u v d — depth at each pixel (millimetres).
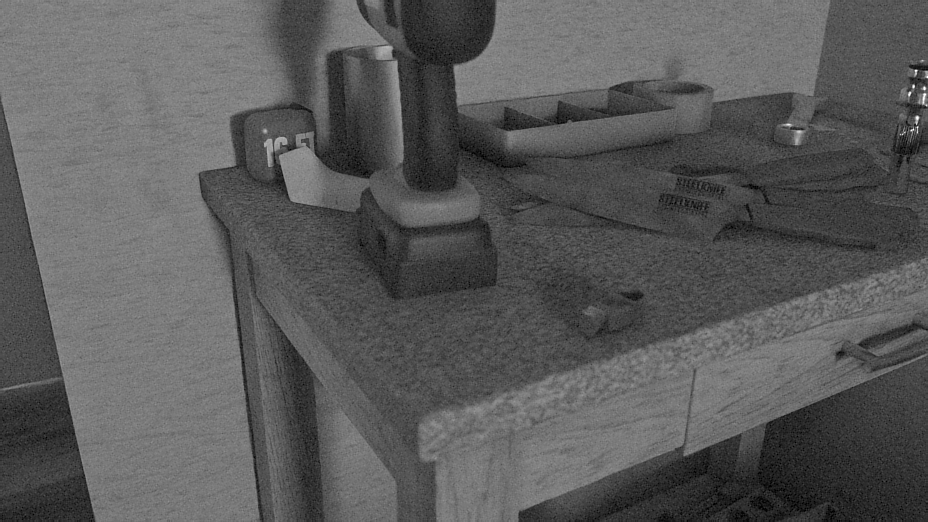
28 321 1896
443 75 516
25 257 1843
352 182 701
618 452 544
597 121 864
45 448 1838
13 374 1920
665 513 1311
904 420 1230
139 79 756
